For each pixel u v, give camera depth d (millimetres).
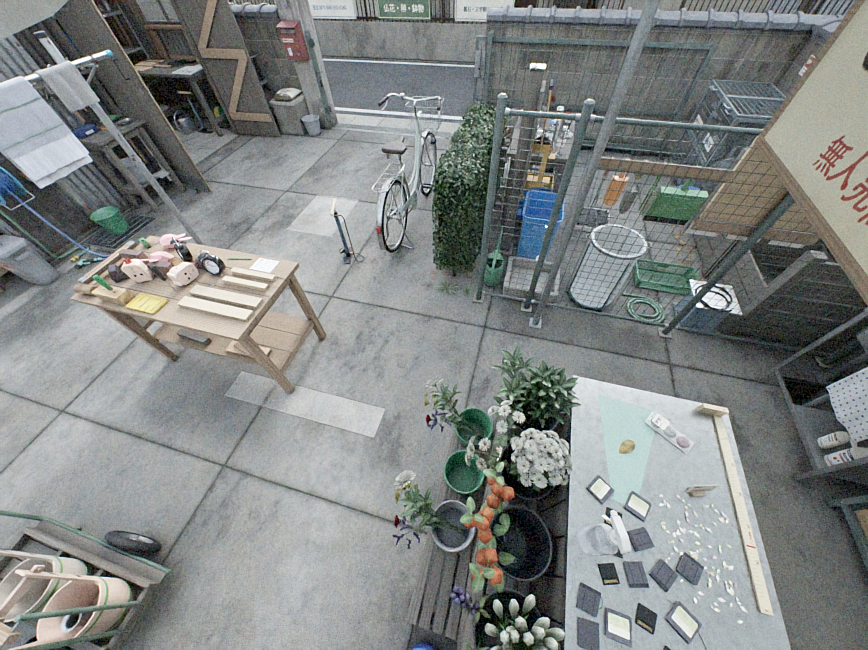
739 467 1132
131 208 3724
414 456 2008
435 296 2825
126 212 3787
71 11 2778
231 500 1884
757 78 3442
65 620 1277
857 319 1711
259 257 2041
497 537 1224
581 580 957
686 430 1217
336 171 4232
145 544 1611
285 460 2015
